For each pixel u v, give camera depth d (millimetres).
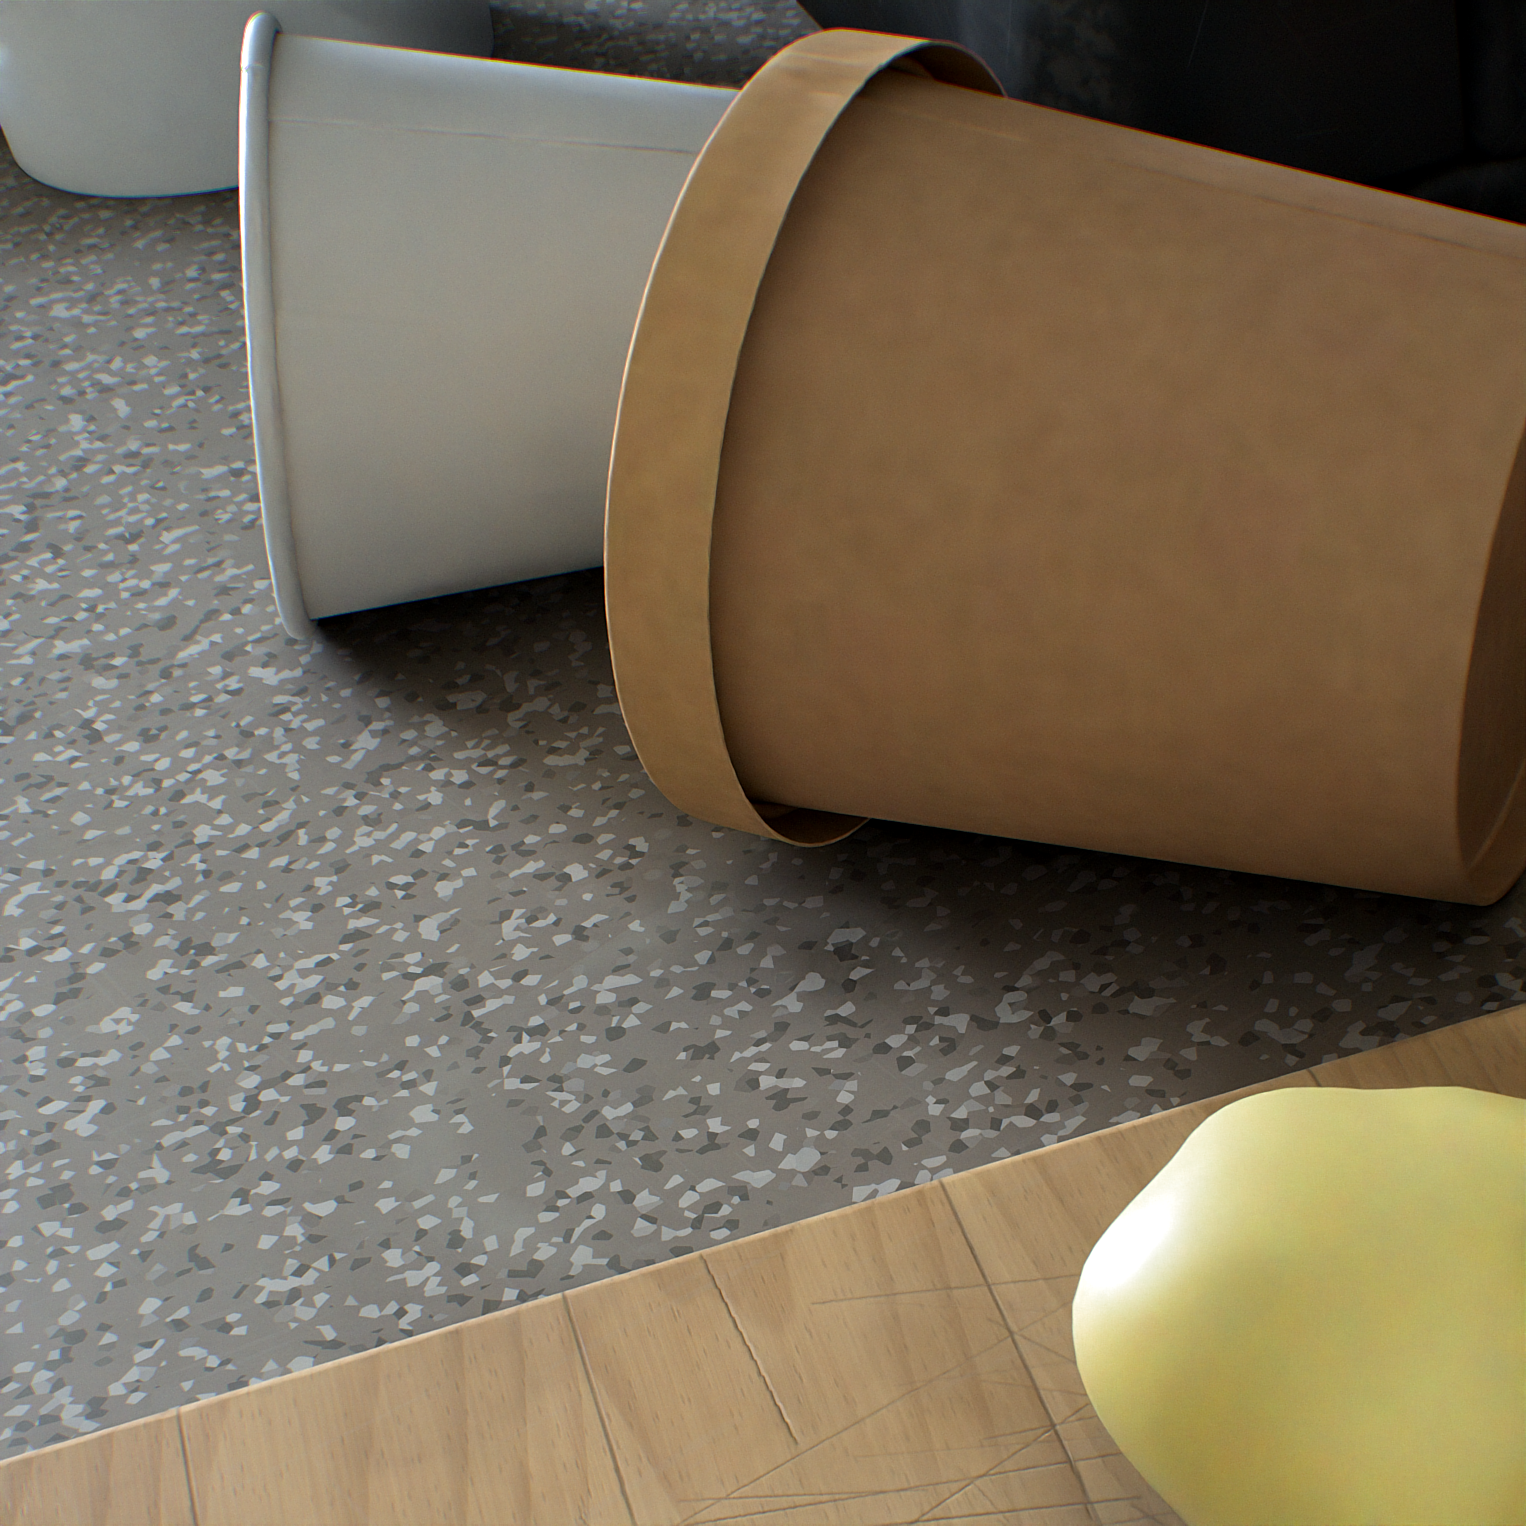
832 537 432
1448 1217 315
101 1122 475
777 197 431
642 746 457
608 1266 434
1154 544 419
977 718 438
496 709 541
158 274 689
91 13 694
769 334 432
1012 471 423
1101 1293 327
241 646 569
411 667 555
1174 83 552
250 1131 468
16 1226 460
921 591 430
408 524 529
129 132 710
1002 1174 400
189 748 547
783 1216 436
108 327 674
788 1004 470
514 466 525
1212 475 417
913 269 430
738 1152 447
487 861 509
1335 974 456
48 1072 486
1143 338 421
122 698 563
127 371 657
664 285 432
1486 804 465
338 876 512
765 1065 460
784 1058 461
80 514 615
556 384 520
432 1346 393
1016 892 481
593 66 735
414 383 515
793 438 431
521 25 760
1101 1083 446
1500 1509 301
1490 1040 404
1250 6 547
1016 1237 391
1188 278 424
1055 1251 388
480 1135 459
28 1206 463
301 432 515
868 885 488
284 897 510
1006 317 425
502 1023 477
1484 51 567
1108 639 425
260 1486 380
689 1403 379
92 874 523
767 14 742
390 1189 453
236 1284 443
